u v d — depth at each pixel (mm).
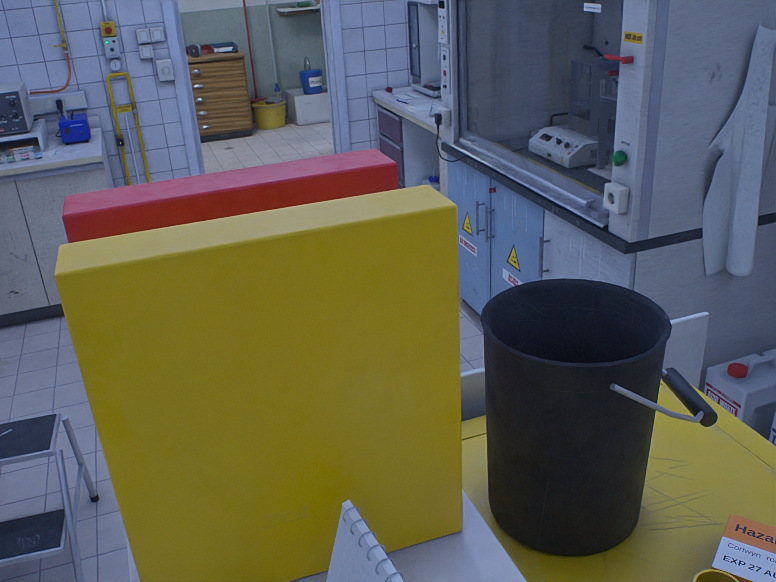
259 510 596
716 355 2769
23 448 2367
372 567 491
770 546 723
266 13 8097
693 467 890
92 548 2559
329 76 5003
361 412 590
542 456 724
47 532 2327
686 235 2484
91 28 4298
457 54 3441
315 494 608
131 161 4670
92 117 4475
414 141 4780
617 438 706
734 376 2558
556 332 844
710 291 2626
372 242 534
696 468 888
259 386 551
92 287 482
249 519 597
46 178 3865
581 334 839
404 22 4909
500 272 3410
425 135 4790
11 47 4195
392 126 4833
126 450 537
